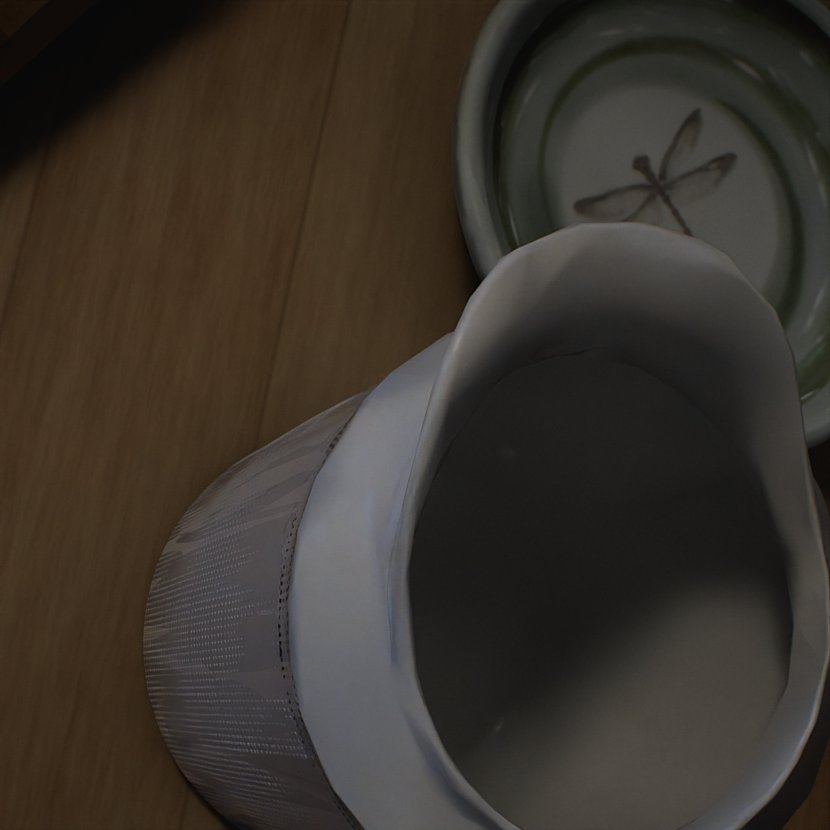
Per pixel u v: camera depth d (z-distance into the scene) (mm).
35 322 241
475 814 168
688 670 223
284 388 256
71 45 247
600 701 243
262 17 260
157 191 251
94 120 248
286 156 260
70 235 244
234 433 252
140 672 243
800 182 289
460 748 256
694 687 220
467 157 246
